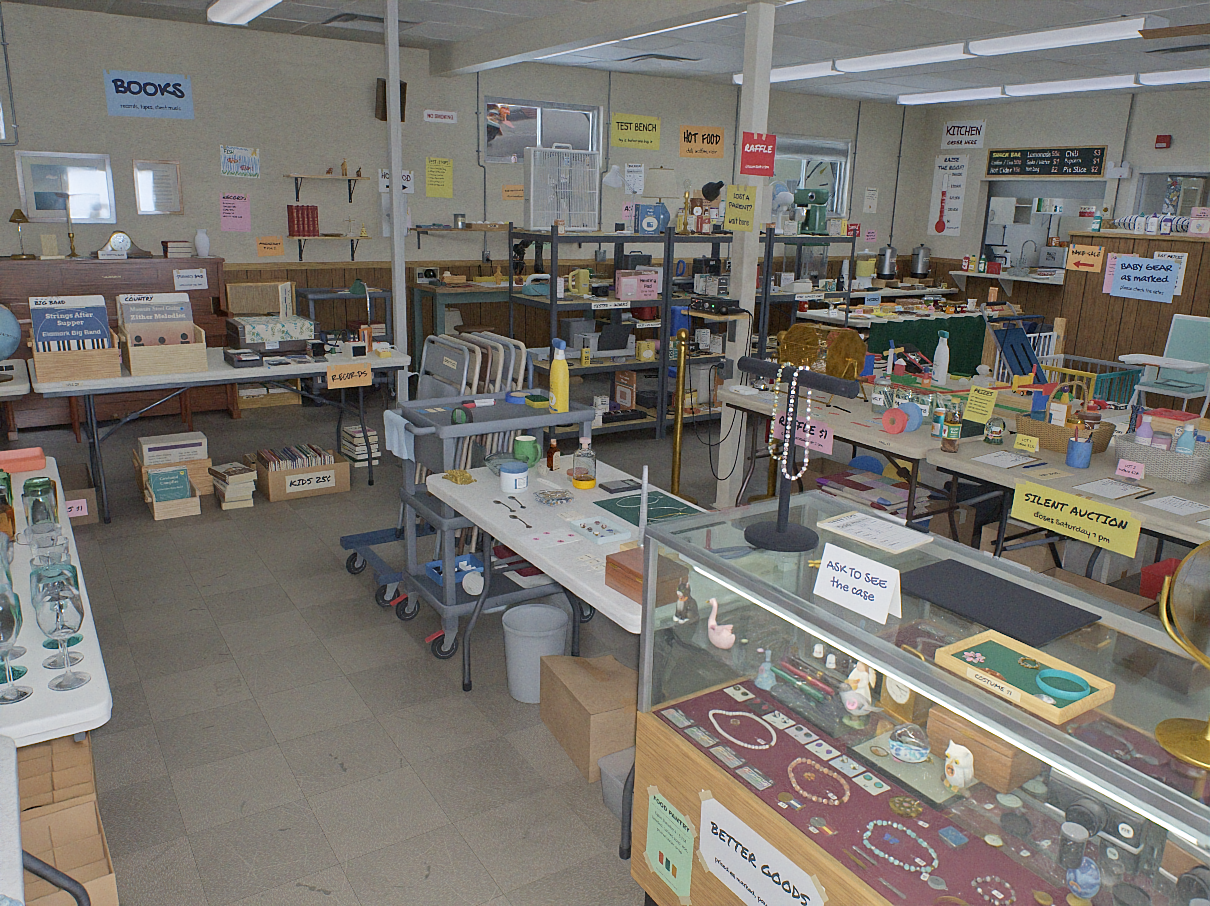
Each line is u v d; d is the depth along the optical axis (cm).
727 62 762.9
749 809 174.8
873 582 151.6
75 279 617.4
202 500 493.9
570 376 828.5
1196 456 309.1
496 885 224.1
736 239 469.0
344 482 514.2
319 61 702.6
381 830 242.3
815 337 425.2
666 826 200.1
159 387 451.6
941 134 1061.3
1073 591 166.0
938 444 357.5
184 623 354.0
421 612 369.4
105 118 635.9
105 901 200.2
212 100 669.3
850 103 1007.4
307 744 279.0
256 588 387.0
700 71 820.7
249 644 339.2
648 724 201.4
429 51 745.1
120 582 388.8
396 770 267.7
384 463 571.2
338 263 746.1
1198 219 608.8
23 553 226.6
